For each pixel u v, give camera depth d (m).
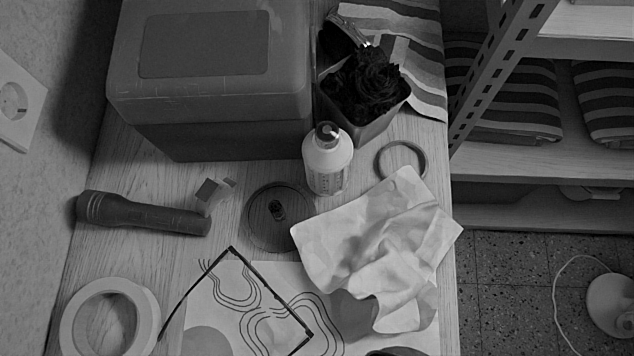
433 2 0.638
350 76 0.479
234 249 0.470
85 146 0.546
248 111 0.414
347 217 0.505
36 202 0.457
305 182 0.539
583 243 1.369
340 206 0.527
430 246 0.490
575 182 0.893
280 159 0.546
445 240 0.481
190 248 0.511
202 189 0.475
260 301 0.487
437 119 0.568
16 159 0.425
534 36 0.459
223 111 0.413
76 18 0.513
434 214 0.477
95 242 0.516
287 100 0.397
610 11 0.470
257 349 0.468
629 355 1.243
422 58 0.593
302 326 0.436
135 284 0.472
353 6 0.623
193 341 0.473
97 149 0.562
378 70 0.453
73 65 0.513
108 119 0.578
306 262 0.487
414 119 0.568
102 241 0.516
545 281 1.328
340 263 0.498
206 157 0.531
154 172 0.548
